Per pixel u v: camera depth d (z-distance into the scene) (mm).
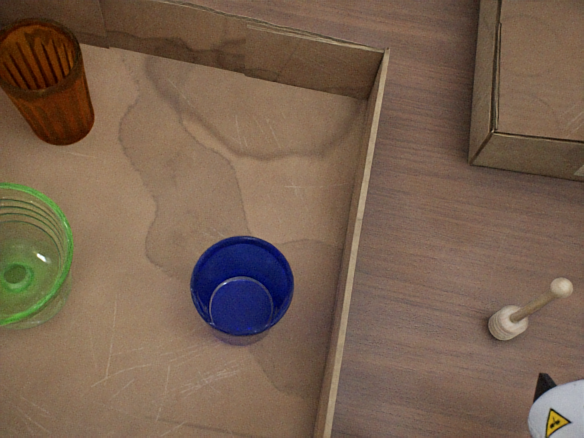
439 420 536
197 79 610
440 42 644
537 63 638
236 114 602
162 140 590
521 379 550
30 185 570
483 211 593
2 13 595
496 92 566
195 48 595
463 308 565
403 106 620
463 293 569
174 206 572
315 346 543
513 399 545
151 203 571
